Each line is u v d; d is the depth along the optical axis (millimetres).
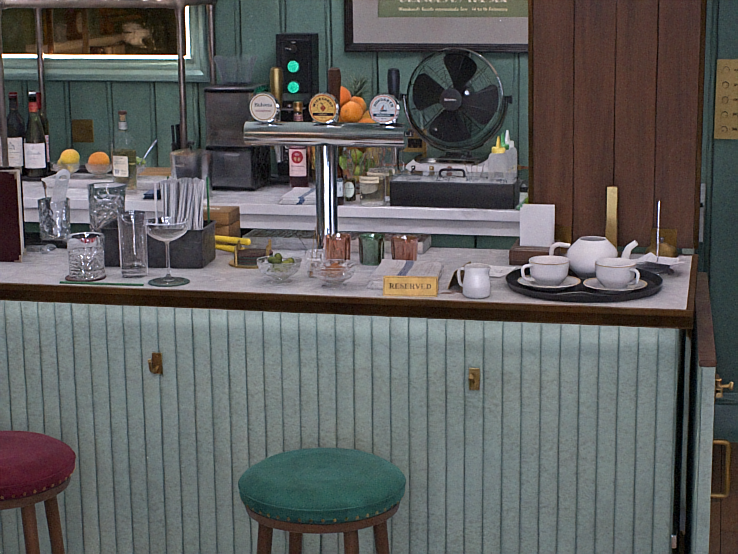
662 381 3411
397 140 3800
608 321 3344
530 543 3552
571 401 3463
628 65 3791
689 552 3641
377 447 3584
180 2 5463
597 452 3478
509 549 3566
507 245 5167
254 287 3567
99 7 5548
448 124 5560
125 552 3778
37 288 3613
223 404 3644
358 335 3538
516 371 3477
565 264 3475
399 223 5212
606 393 3443
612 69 3802
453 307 3410
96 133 6096
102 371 3693
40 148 5836
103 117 6076
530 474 3518
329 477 3175
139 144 6068
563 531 3529
